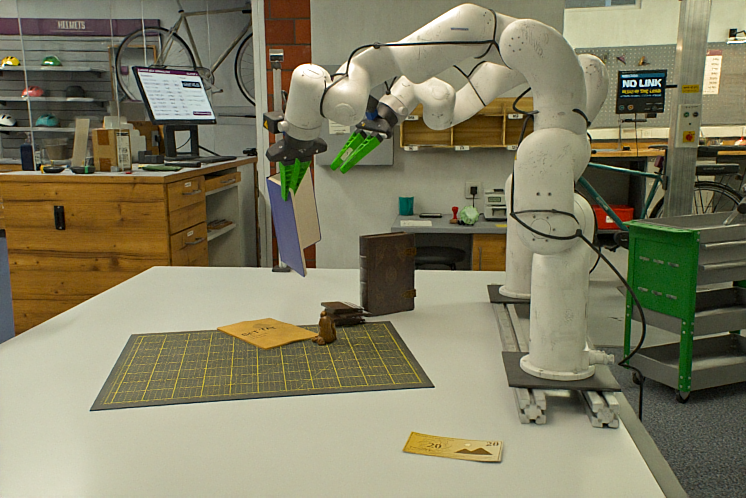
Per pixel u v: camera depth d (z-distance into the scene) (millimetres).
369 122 1806
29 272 3132
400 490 1020
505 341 1545
